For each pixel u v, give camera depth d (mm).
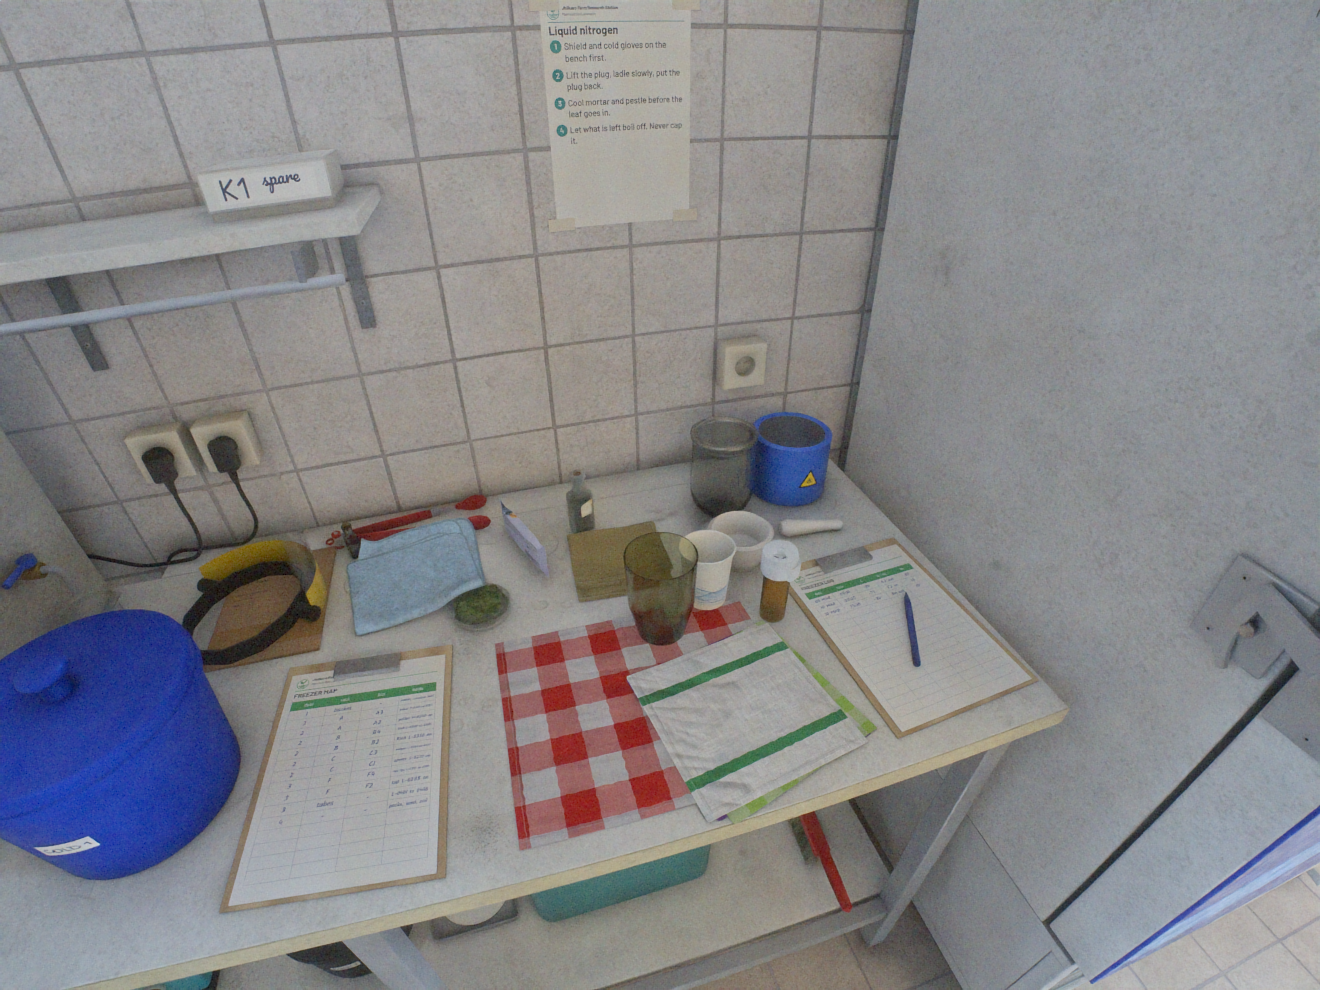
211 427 888
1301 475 486
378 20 706
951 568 980
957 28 747
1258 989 1135
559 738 716
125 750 506
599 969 1069
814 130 924
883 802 1313
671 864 1120
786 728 715
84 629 617
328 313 885
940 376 926
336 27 698
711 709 741
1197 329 549
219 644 836
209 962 524
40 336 784
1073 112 624
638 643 836
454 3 717
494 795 659
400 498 1092
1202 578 585
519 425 1077
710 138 894
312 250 619
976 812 1002
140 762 519
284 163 611
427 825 626
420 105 771
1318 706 475
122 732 513
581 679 788
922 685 757
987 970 1025
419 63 744
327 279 588
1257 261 489
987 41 708
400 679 787
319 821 628
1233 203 497
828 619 858
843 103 911
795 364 1160
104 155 699
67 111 664
